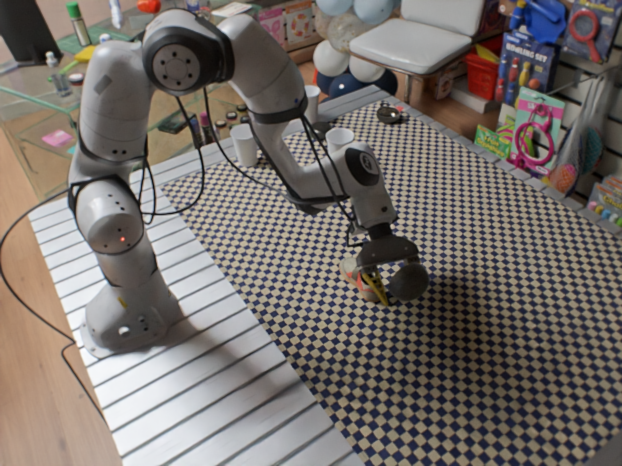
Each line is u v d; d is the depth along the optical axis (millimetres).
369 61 2216
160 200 1497
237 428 966
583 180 1714
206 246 1341
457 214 1395
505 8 1596
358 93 1938
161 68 745
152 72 751
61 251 1351
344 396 1005
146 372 1065
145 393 1029
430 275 1233
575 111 1637
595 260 1248
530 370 1031
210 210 1452
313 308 1172
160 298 1110
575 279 1205
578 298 1163
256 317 1160
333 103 1888
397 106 1852
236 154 1663
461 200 1439
